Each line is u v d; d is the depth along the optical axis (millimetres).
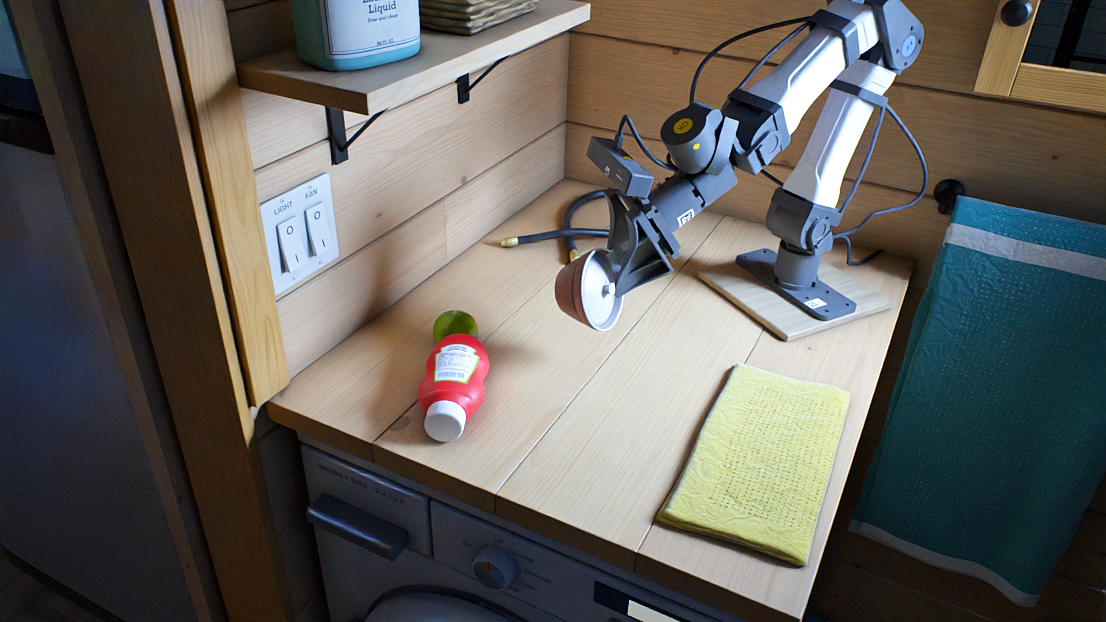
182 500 1124
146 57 758
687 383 1058
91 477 1335
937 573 1638
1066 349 1234
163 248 885
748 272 1287
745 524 839
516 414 994
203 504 1118
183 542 1167
